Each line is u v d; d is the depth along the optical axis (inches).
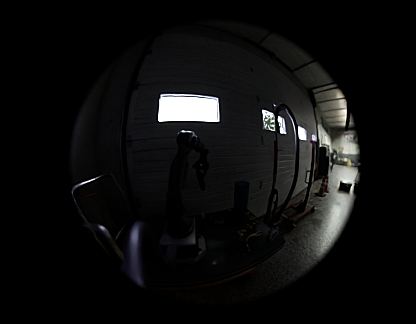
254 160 44.76
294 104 58.22
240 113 39.89
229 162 40.09
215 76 33.71
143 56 19.91
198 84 32.04
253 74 40.68
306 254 16.97
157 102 27.79
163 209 32.53
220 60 33.14
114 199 26.09
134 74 21.31
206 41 28.25
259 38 32.40
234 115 38.78
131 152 26.68
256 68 41.27
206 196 38.47
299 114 61.98
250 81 40.27
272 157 49.57
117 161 26.25
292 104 56.76
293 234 31.18
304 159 69.57
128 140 25.04
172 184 13.66
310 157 77.72
